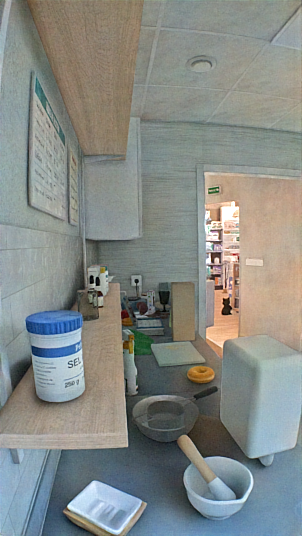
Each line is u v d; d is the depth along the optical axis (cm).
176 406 79.7
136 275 256.8
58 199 90.4
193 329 156.0
